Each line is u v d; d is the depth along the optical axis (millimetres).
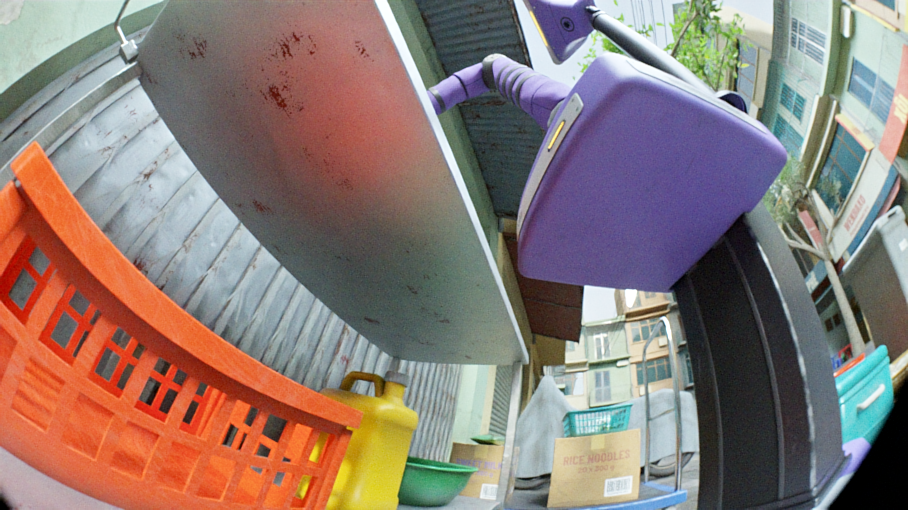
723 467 88
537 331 5771
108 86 355
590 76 246
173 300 559
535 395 2140
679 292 313
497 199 3549
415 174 442
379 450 335
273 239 669
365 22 317
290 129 439
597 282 349
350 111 397
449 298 656
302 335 907
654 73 211
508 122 2709
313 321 966
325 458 242
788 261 166
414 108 375
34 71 230
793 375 76
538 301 4751
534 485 1503
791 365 85
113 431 77
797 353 84
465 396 1979
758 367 127
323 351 961
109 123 476
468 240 510
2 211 54
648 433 753
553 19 816
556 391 2056
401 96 368
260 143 473
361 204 510
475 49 2397
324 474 228
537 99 553
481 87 794
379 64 347
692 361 233
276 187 537
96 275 109
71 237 98
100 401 81
